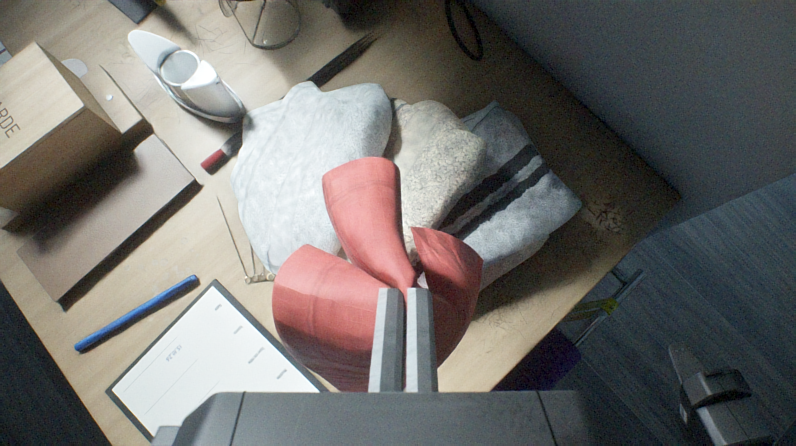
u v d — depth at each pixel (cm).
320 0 61.2
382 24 60.3
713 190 50.5
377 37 59.6
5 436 131.4
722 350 137.5
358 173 24.7
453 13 60.7
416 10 60.8
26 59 48.8
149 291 52.1
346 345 20.9
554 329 60.2
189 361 50.0
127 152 56.1
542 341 59.8
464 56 59.2
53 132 47.3
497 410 11.1
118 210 52.9
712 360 136.8
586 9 47.3
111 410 49.1
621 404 134.0
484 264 47.4
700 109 44.6
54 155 49.5
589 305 65.4
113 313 51.5
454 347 30.8
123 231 52.3
